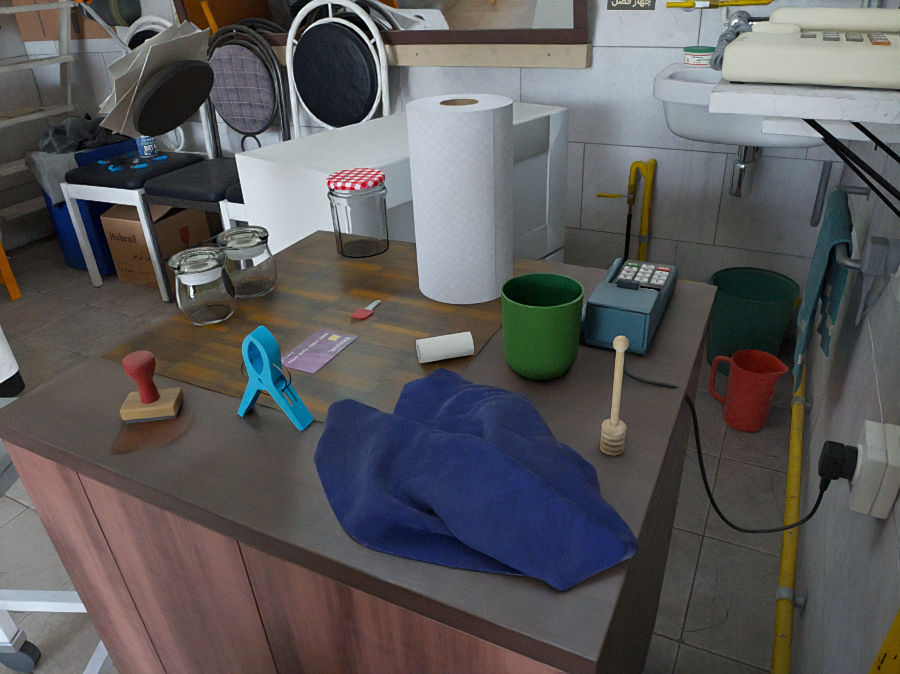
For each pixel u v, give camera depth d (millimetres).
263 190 1354
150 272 2641
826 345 1067
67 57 2760
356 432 587
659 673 1115
